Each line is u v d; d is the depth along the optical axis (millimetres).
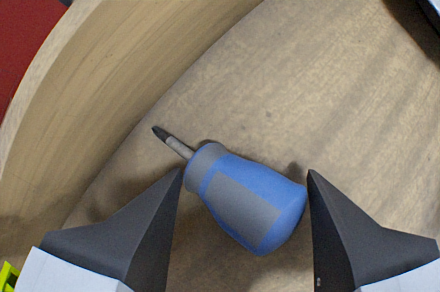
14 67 989
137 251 55
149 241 64
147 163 133
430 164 91
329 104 111
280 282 109
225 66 126
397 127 100
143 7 71
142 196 79
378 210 99
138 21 75
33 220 107
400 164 98
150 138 133
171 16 86
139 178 133
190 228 123
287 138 115
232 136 122
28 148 73
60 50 58
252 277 113
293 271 108
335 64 111
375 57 105
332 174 108
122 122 121
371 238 50
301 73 116
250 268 114
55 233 56
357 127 106
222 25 117
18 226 95
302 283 106
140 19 75
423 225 89
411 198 94
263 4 124
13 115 62
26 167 78
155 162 131
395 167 99
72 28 56
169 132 131
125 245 55
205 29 110
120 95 103
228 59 126
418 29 96
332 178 108
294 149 114
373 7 106
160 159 131
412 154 96
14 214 86
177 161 128
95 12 57
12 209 83
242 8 116
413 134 96
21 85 62
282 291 108
